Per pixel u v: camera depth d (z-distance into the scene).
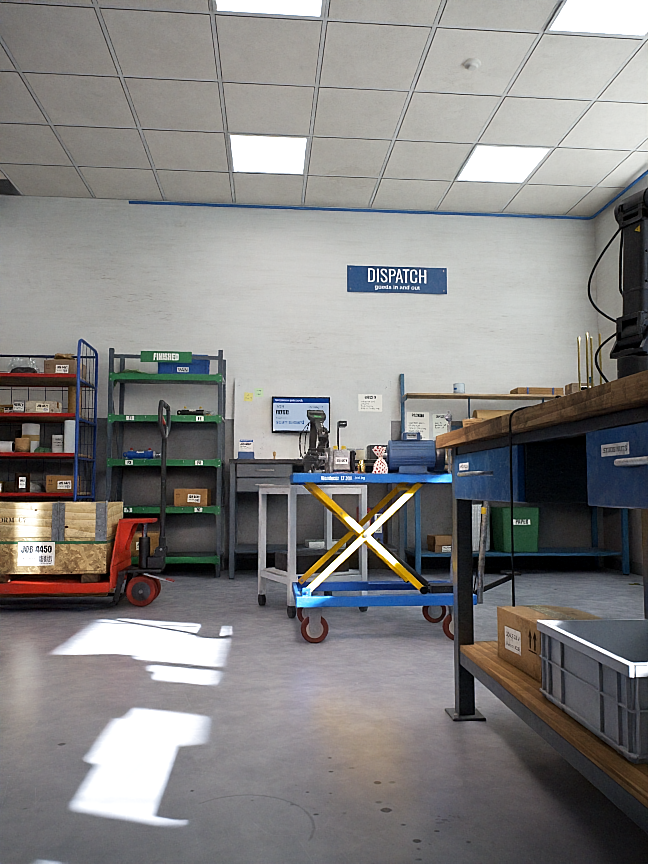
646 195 1.309
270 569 3.948
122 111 4.503
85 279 5.803
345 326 5.961
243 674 2.514
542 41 3.797
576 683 1.377
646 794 1.045
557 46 3.839
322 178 5.472
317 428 3.701
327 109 4.478
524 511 5.462
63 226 5.820
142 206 5.889
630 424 1.102
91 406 5.730
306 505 5.820
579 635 1.548
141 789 1.551
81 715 2.057
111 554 3.960
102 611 3.801
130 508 5.255
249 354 5.873
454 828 1.375
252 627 3.366
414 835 1.347
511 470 1.438
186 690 2.313
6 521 3.800
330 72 4.079
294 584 3.396
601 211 5.976
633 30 3.696
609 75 4.107
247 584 4.881
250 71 4.070
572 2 3.484
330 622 3.495
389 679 2.450
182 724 1.979
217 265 5.906
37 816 1.423
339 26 3.675
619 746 1.194
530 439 1.509
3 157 5.133
